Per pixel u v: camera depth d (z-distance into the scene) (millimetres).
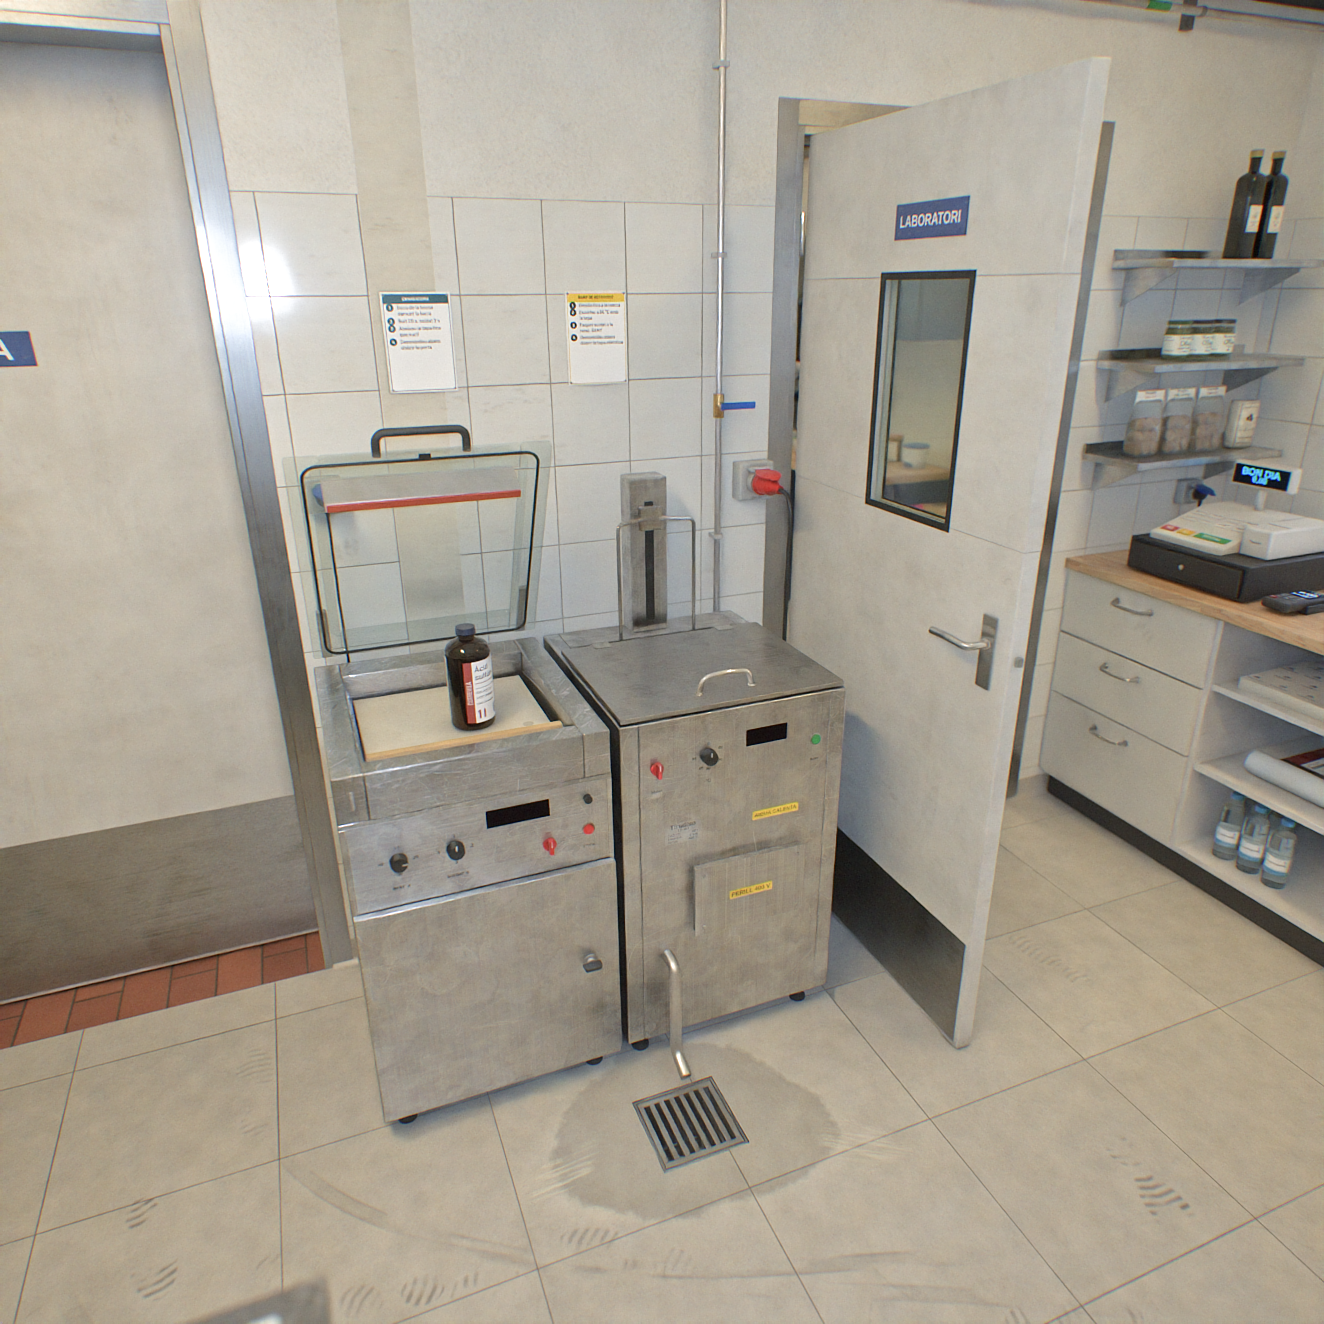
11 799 2275
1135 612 2839
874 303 2146
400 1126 2087
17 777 2263
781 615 2744
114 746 2324
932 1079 2202
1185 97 2672
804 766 2131
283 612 2205
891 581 2244
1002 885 2914
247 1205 1909
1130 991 2473
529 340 2211
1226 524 2801
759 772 2088
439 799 1810
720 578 2627
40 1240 1841
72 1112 2128
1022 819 3275
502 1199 1918
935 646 2122
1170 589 2757
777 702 2041
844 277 2240
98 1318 1701
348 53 1887
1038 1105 2131
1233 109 2748
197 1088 2190
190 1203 1914
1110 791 3088
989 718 1985
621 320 2272
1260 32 2694
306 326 2024
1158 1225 1857
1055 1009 2413
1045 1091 2168
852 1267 1781
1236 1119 2092
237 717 2414
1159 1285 1746
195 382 2125
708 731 1997
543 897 1956
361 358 2087
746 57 2181
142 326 2050
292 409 2069
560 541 2410
